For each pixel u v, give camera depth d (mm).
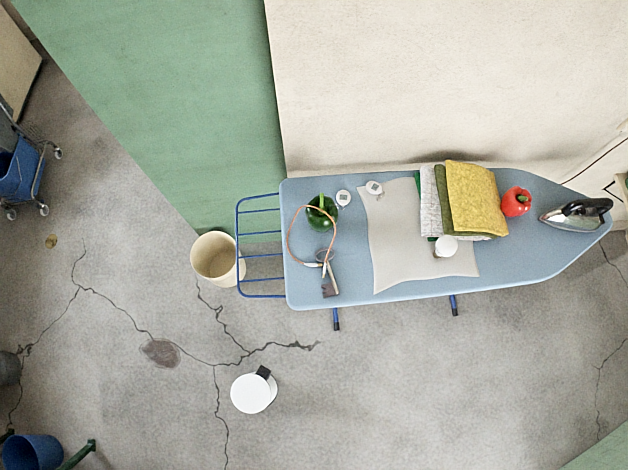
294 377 1636
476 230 866
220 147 1008
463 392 1603
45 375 1601
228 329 1706
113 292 1757
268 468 1495
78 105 2185
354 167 1020
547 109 763
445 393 1604
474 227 864
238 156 1067
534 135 882
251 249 1835
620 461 1187
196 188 1231
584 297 1745
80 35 542
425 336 1695
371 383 1626
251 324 1715
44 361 1626
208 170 1124
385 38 566
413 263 899
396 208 947
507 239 922
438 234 891
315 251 910
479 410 1572
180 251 1831
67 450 1478
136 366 1638
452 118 809
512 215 898
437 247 825
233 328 1708
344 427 1560
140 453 1498
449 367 1644
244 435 1545
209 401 1594
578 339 1669
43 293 1748
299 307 867
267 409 1587
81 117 2146
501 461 1483
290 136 845
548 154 986
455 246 806
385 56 609
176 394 1600
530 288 1766
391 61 623
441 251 818
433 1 484
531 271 892
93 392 1586
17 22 2285
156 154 993
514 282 884
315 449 1527
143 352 1662
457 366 1645
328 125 815
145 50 621
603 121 798
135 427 1540
